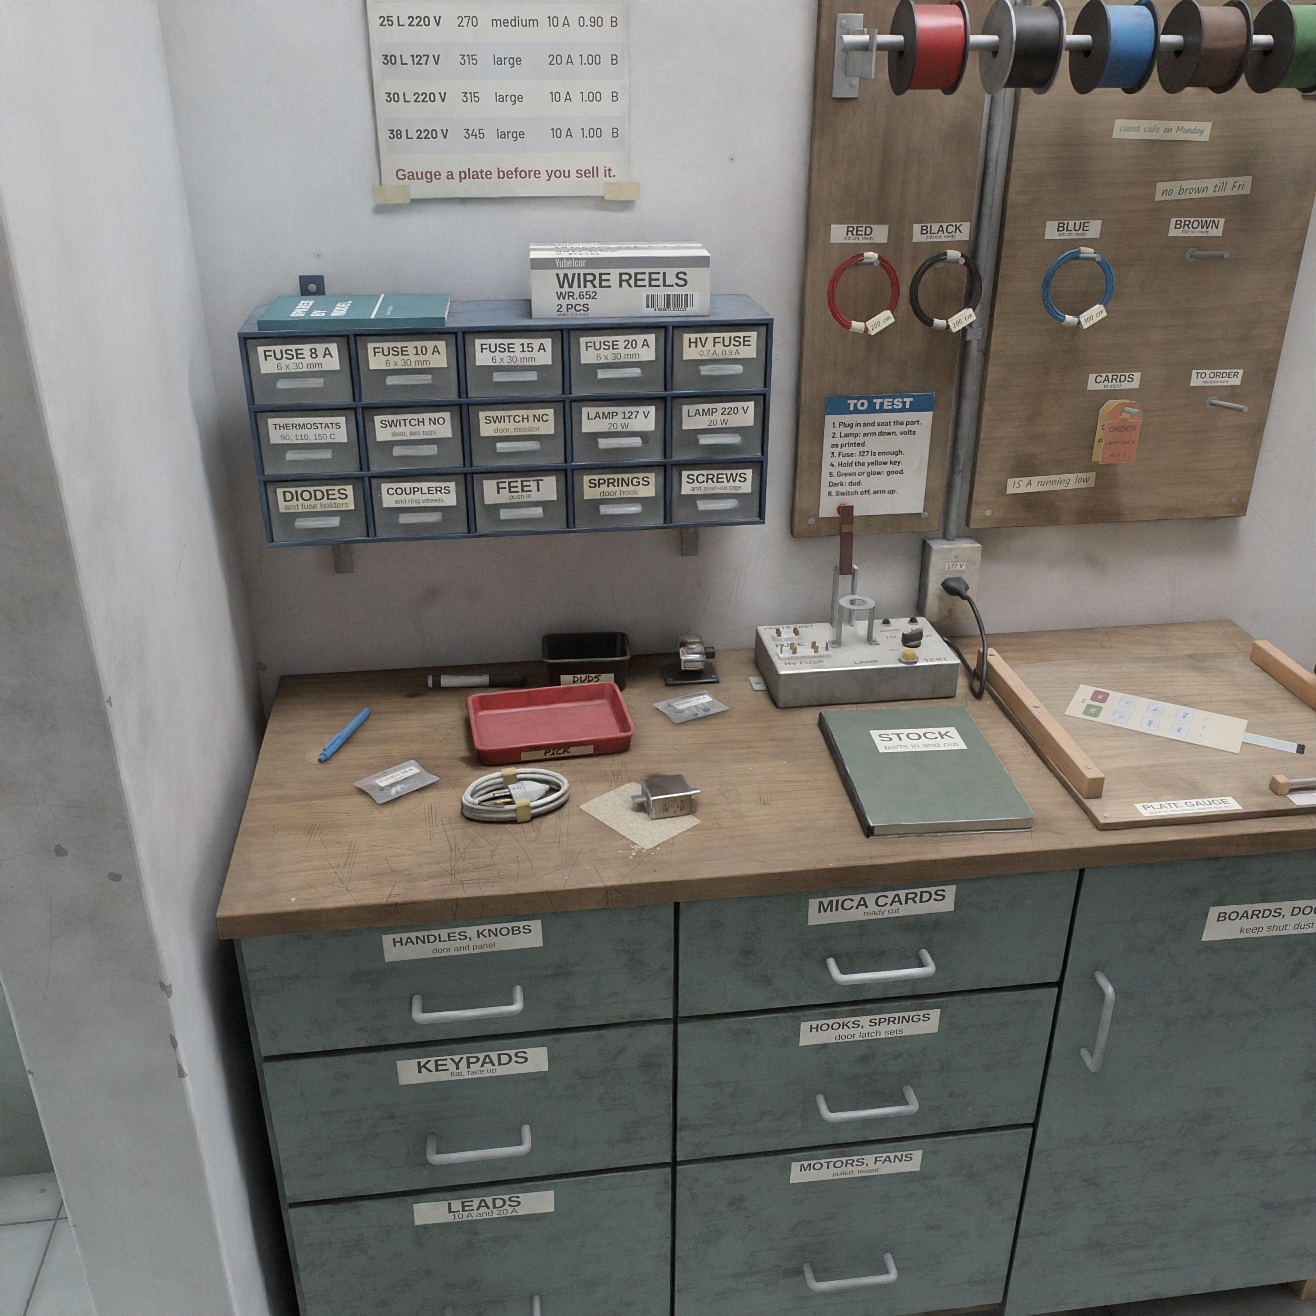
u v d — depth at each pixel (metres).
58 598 1.051
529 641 1.840
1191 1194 1.738
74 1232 1.355
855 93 1.550
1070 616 1.945
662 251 1.518
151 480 1.284
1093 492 1.832
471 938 1.387
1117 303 1.714
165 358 1.373
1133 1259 1.782
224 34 1.456
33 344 0.966
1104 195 1.648
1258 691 1.736
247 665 1.728
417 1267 1.597
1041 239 1.662
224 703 1.566
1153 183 1.650
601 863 1.396
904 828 1.441
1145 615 1.962
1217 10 1.476
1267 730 1.639
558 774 1.516
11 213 0.934
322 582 1.758
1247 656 1.834
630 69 1.529
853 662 1.716
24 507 1.015
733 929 1.431
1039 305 1.700
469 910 1.352
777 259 1.651
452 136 1.530
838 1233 1.675
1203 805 1.479
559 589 1.811
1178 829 1.456
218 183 1.522
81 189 1.108
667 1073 1.512
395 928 1.368
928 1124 1.609
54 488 1.011
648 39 1.518
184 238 1.501
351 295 1.578
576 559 1.794
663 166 1.582
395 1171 1.521
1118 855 1.440
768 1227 1.652
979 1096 1.600
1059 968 1.524
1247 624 1.995
